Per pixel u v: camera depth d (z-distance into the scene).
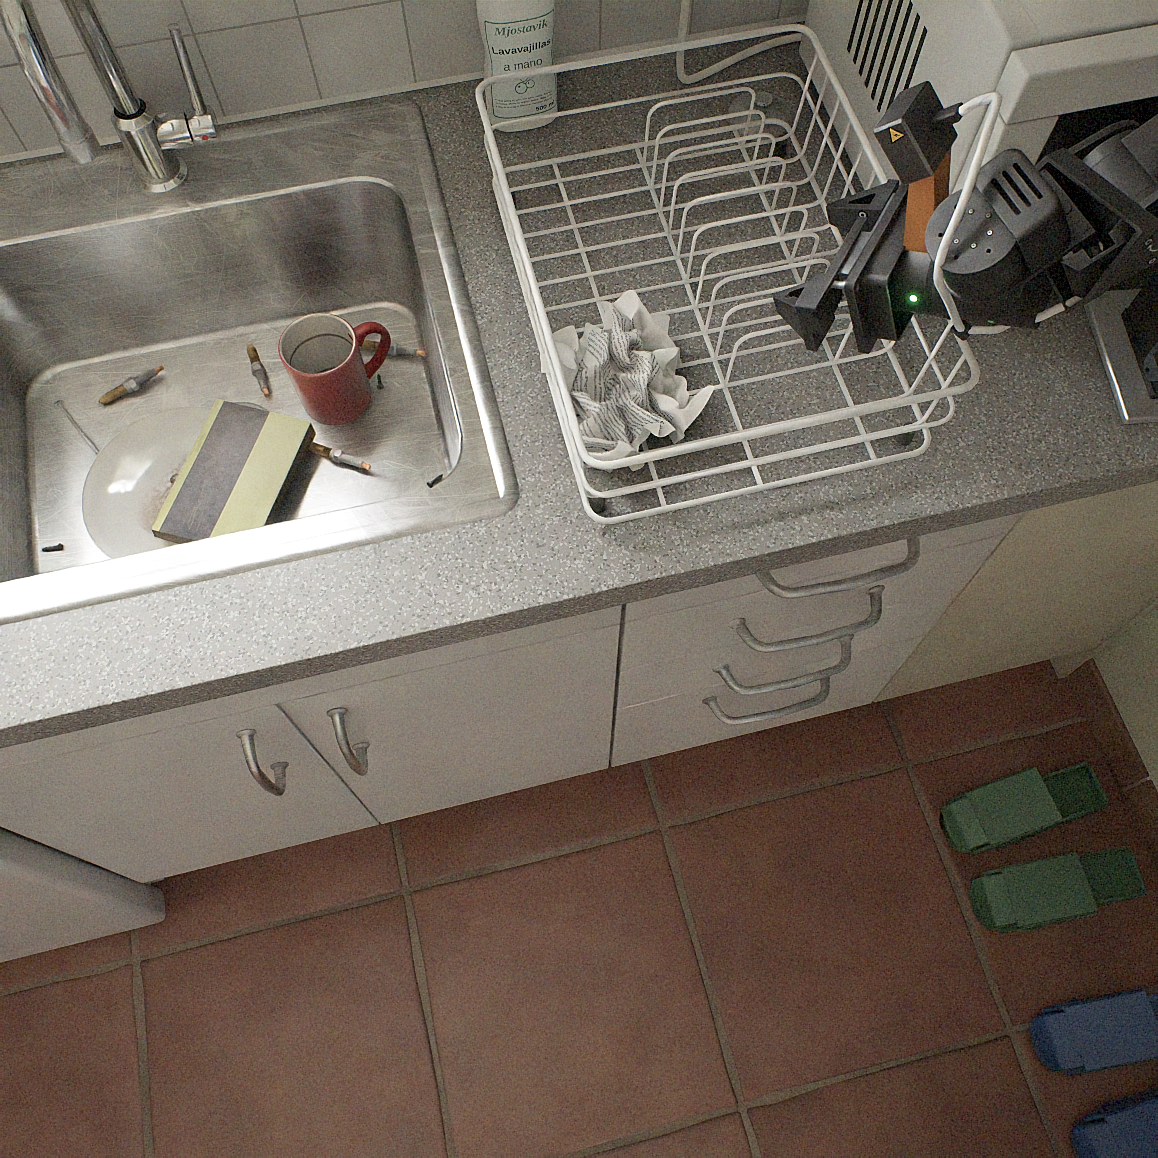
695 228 0.999
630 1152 1.504
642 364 0.910
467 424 0.933
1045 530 1.119
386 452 1.122
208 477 1.071
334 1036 1.567
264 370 1.155
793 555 0.902
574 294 0.996
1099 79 0.757
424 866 1.670
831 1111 1.526
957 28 0.809
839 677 1.442
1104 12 0.762
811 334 0.737
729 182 1.054
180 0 0.965
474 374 0.954
